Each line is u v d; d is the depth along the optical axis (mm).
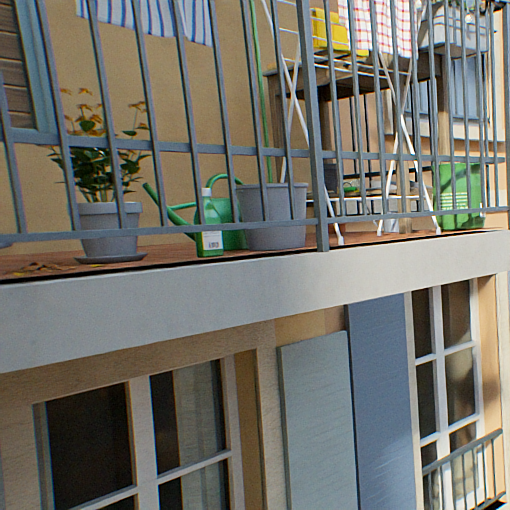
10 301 1520
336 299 2247
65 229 2959
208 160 3461
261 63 3699
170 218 2230
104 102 1690
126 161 1971
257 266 1998
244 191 2199
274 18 2068
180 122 3343
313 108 2168
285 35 3820
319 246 2222
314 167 2189
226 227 1946
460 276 2788
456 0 2931
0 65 1599
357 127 2352
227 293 1923
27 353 1548
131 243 1987
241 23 3602
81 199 3005
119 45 3124
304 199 2275
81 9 1835
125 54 3143
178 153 3337
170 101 3304
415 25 2622
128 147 1748
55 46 2929
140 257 1994
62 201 2949
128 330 1712
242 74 3608
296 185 2214
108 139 1704
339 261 2253
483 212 3053
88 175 1945
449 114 2755
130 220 1969
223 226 1938
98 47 1679
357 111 2342
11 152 1544
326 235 2223
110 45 3094
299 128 3905
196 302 1850
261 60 3699
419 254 2577
